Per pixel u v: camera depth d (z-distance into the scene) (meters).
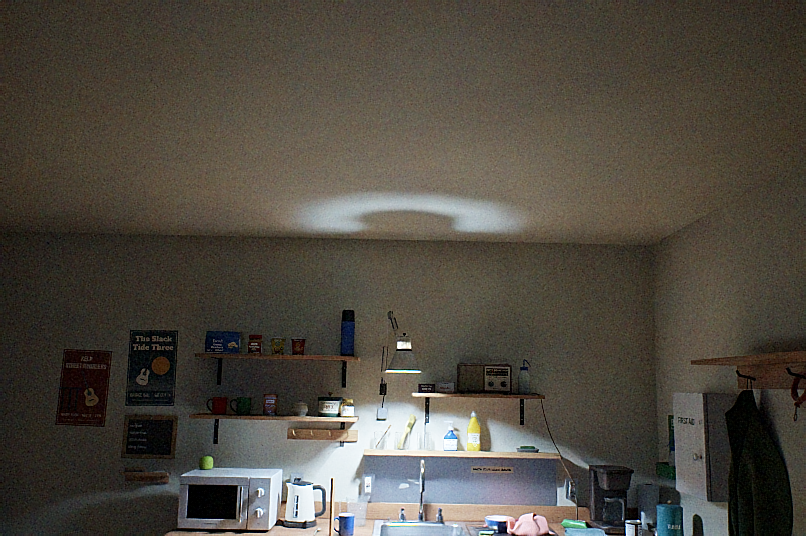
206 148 2.756
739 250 3.257
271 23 1.792
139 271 4.350
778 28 1.765
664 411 4.126
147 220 4.005
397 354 3.757
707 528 3.528
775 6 1.666
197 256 4.366
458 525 3.980
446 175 3.042
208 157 2.865
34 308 4.312
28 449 4.186
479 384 4.087
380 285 4.346
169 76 2.114
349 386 4.253
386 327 4.307
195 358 4.272
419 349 4.288
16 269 4.347
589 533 3.738
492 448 4.203
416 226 4.018
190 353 4.276
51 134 2.634
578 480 4.179
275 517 3.868
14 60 2.029
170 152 2.813
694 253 3.753
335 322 4.310
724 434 3.224
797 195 2.790
